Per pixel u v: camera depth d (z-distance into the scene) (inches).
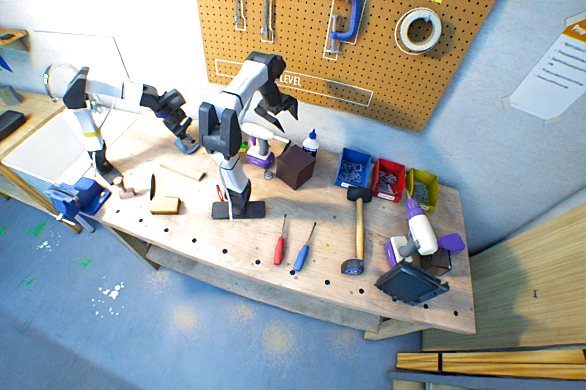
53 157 51.50
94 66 43.50
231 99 21.54
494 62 25.73
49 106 51.91
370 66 30.76
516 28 22.31
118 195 36.50
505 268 43.22
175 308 59.02
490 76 27.11
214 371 51.41
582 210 32.47
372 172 43.29
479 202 44.24
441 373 53.25
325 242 34.77
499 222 46.63
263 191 39.10
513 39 23.19
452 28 24.02
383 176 42.74
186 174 39.01
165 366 50.77
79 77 25.17
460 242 34.08
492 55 25.24
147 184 38.21
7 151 42.88
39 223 68.29
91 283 59.81
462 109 31.79
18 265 59.69
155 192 37.43
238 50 33.99
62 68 46.04
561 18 20.13
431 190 40.81
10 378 44.13
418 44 25.59
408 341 57.90
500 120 30.91
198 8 30.07
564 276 32.01
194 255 32.10
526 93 26.89
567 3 19.08
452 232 37.09
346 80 33.44
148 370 49.77
